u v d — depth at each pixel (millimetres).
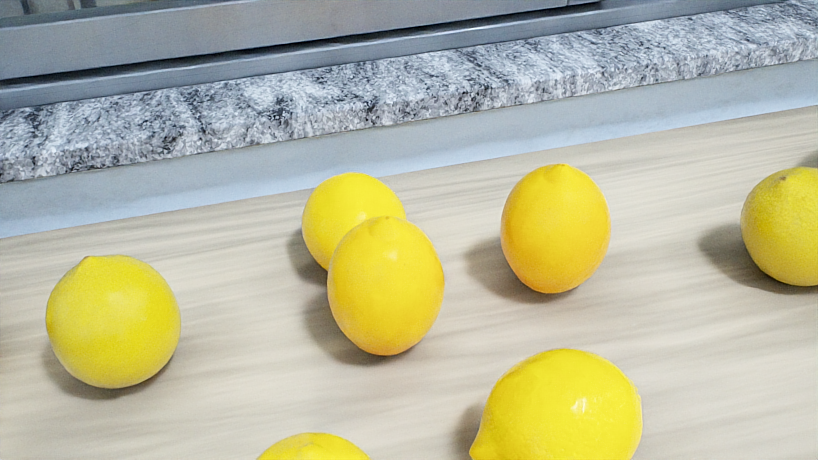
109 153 519
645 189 567
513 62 584
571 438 331
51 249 540
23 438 409
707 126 635
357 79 573
